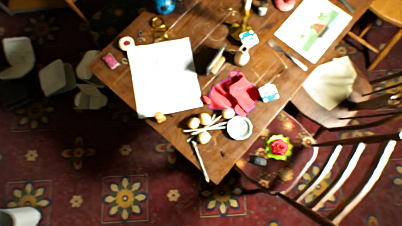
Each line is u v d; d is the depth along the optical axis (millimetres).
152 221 1692
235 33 1146
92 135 1816
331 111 1372
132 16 1503
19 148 1801
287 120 1364
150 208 1709
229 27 1168
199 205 1710
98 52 1743
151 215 1700
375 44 1943
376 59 1778
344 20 1164
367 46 1762
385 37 1954
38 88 1893
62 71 1768
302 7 1180
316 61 1130
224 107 1058
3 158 1788
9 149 1801
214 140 1061
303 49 1136
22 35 1985
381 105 1146
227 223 1685
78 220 1697
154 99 1099
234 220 1688
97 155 1786
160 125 1076
